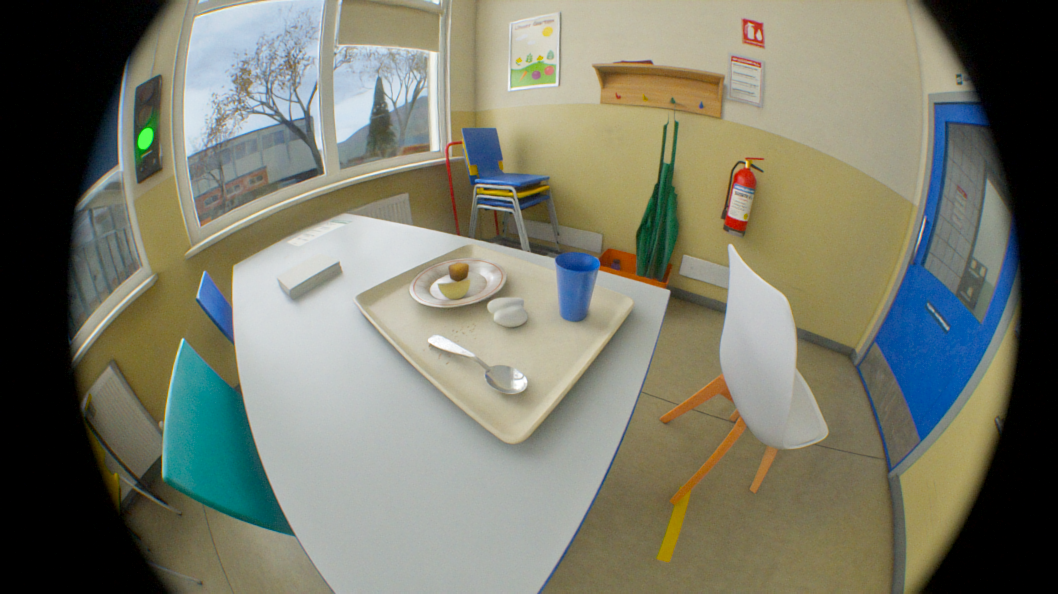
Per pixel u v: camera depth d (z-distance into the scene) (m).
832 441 0.746
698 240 1.656
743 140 1.201
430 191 1.946
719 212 1.496
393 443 0.252
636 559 0.581
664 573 0.519
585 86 1.529
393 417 0.282
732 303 0.608
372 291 0.500
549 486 0.228
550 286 0.551
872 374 0.888
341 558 0.127
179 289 0.488
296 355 0.343
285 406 0.257
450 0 1.261
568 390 0.311
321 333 0.399
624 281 0.579
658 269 1.871
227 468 0.155
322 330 0.406
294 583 0.288
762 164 1.200
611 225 1.947
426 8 1.150
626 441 0.989
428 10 1.179
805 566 0.329
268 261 0.703
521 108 1.829
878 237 0.837
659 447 0.951
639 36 1.173
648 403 1.148
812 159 0.982
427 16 1.226
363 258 0.679
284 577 0.284
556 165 1.936
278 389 0.277
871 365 0.925
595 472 0.240
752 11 0.696
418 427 0.276
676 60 1.157
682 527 0.652
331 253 0.724
